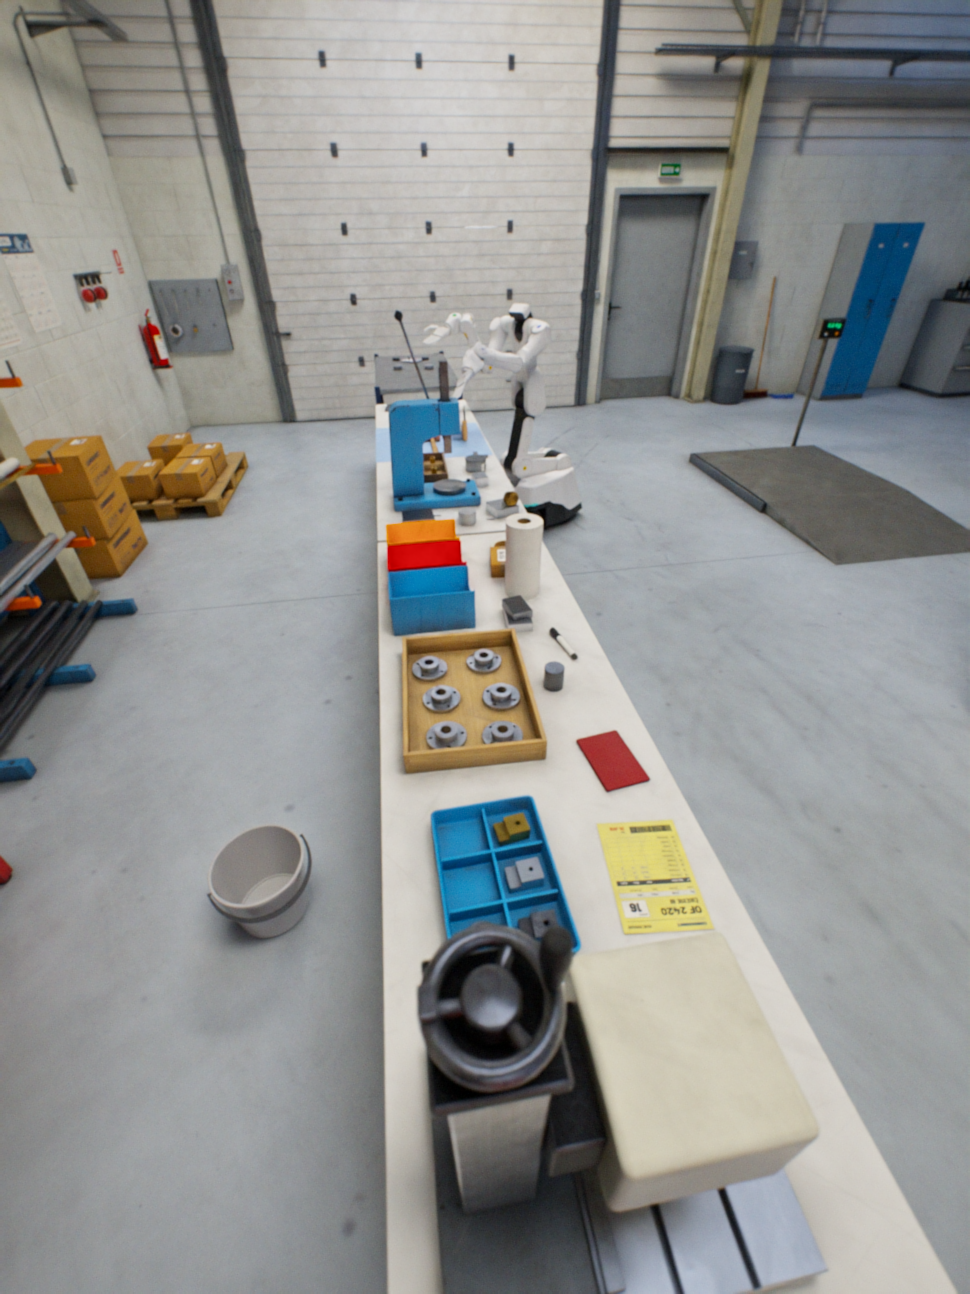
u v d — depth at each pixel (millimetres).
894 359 7441
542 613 1676
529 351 3302
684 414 6666
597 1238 597
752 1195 633
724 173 5976
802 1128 457
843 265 6495
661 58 5379
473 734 1270
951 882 1879
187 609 3334
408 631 1588
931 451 5444
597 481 4930
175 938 1768
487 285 6148
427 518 2126
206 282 5796
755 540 3954
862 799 2156
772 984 846
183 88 4997
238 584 3564
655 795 1131
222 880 1745
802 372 7315
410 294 6084
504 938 433
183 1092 1449
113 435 4733
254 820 2121
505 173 5622
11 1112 1421
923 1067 1468
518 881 965
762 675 2762
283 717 2573
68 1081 1472
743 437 5899
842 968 1667
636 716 1316
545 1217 621
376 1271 1194
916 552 3754
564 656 1505
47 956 1730
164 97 5011
